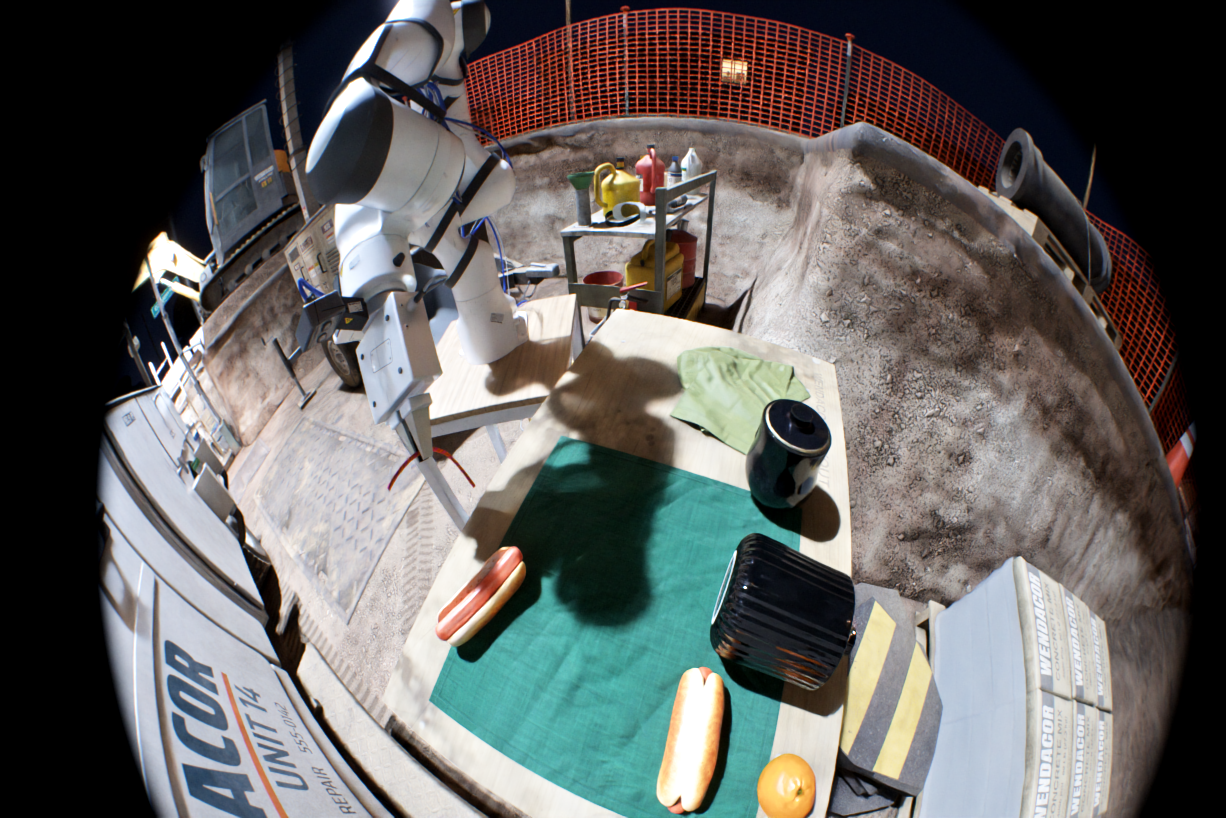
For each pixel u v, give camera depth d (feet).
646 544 1.296
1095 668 1.094
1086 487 1.931
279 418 6.724
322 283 4.653
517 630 1.119
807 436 1.107
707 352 1.815
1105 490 1.648
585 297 4.242
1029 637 1.585
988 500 2.964
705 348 1.902
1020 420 2.345
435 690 0.987
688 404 1.663
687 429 1.616
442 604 1.156
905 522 3.549
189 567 0.804
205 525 1.389
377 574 4.016
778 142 5.176
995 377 2.345
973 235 1.568
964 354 2.437
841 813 2.382
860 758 2.137
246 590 1.690
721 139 5.621
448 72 0.665
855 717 2.320
